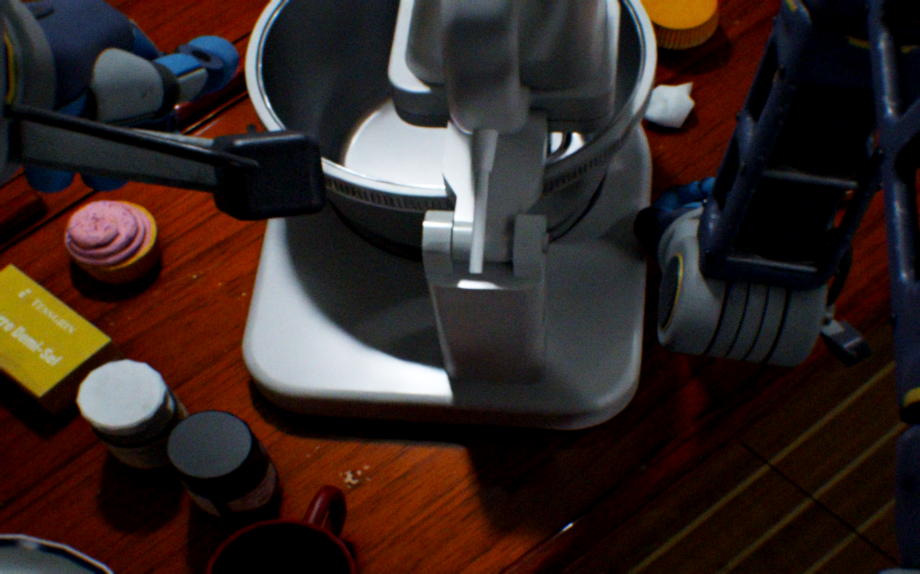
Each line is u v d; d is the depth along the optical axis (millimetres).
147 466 950
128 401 897
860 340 845
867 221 1029
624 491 908
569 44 801
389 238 964
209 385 995
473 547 927
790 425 1739
